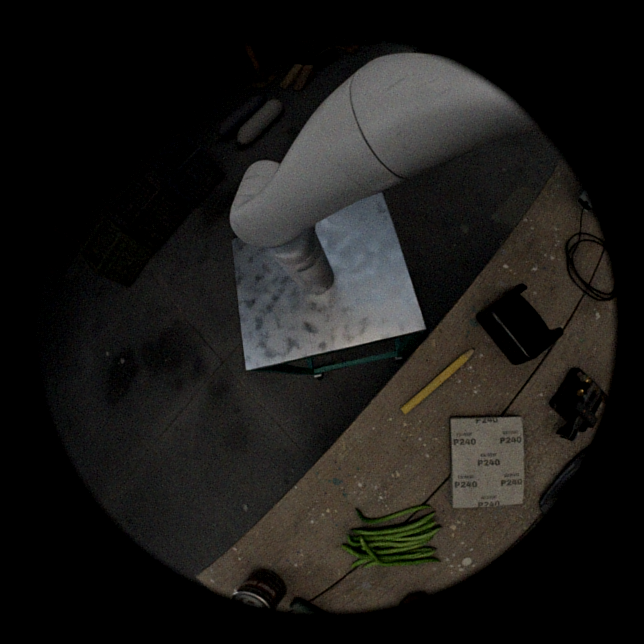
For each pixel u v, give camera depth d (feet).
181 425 4.833
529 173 4.440
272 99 5.816
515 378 1.278
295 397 4.480
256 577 1.230
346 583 1.212
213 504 4.355
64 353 6.093
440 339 1.408
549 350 1.272
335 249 2.103
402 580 1.158
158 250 5.989
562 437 1.102
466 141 0.464
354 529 1.269
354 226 2.112
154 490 4.657
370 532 1.222
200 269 5.549
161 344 5.349
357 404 4.234
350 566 1.235
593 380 1.131
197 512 4.380
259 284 2.184
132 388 5.284
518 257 1.406
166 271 5.770
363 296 1.964
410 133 0.483
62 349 6.150
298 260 1.466
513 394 1.263
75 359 5.922
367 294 1.961
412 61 0.413
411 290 1.895
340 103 0.537
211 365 4.971
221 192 5.945
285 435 4.371
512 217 4.339
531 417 1.215
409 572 1.164
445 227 4.574
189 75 8.080
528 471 1.158
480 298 1.407
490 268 1.430
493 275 1.418
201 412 4.800
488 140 0.460
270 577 1.250
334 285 2.035
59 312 6.524
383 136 0.513
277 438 4.389
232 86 7.041
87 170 8.146
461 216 4.553
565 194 1.412
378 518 1.270
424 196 4.797
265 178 1.048
